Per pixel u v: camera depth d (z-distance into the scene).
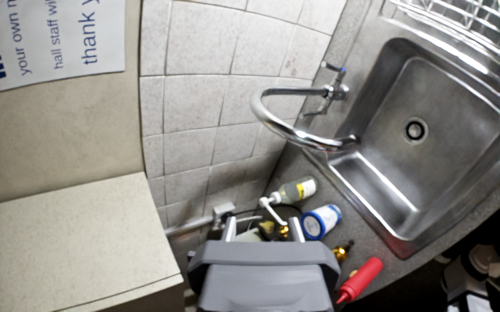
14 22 0.176
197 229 0.930
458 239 0.371
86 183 0.463
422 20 0.335
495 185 0.293
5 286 0.220
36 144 0.323
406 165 0.610
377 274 0.575
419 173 0.577
